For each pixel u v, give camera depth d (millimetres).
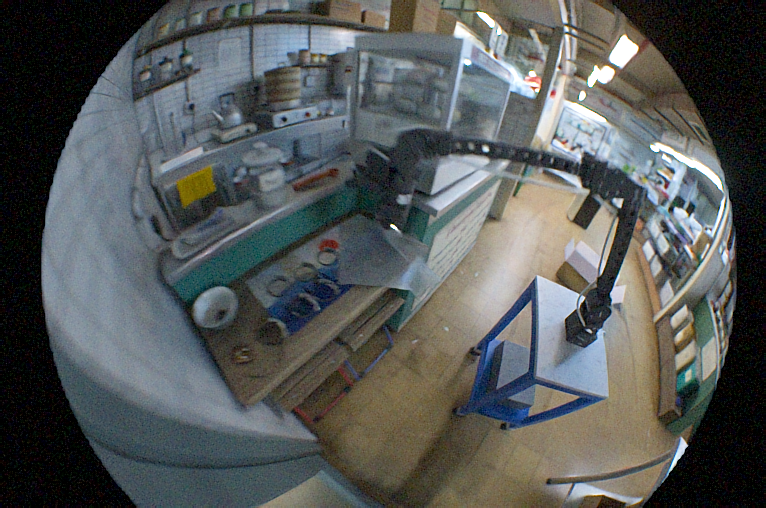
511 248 2002
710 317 590
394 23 402
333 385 1069
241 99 1168
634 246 2674
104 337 92
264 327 476
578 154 3683
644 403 900
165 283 406
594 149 6217
